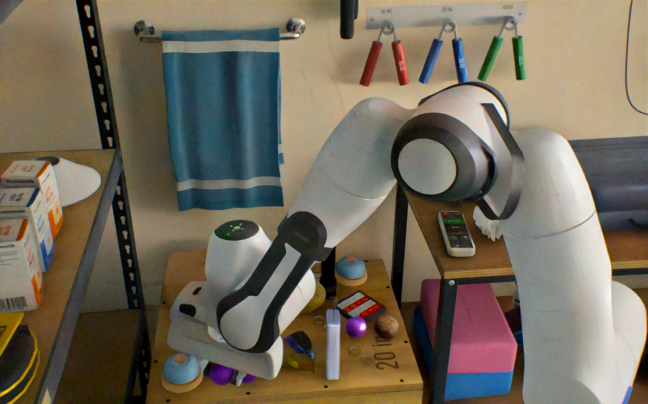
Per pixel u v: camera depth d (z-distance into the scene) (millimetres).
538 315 859
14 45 1391
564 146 818
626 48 1530
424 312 1567
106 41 1406
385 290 1575
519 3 1462
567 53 1532
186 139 1453
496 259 1248
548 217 814
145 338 1722
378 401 1344
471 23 1470
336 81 1501
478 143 793
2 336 867
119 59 1426
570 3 1478
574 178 816
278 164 1496
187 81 1387
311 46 1457
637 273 1276
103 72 1388
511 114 1589
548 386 828
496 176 805
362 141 886
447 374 1446
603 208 1295
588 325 834
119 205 1588
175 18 1398
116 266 1666
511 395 1499
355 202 929
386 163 896
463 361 1423
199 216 1625
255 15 1413
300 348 1396
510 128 1606
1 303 999
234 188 1514
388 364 1373
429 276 1789
